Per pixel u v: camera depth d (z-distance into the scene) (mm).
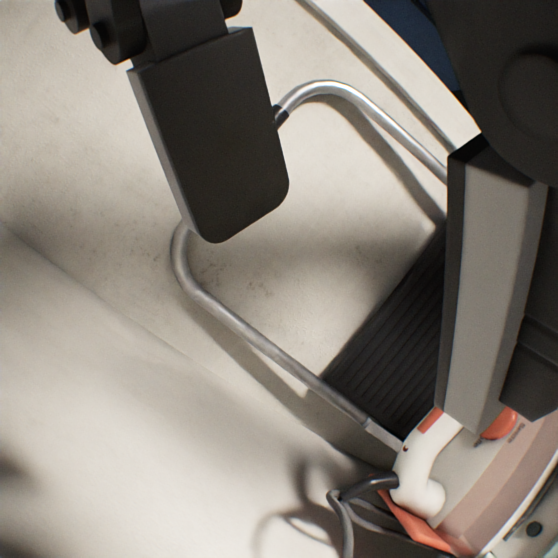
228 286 668
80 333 472
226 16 74
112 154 581
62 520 222
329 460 686
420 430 351
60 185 571
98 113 561
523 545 341
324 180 667
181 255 616
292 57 609
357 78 641
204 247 645
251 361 707
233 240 654
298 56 611
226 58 74
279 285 688
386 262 726
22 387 308
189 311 662
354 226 697
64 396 344
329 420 773
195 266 649
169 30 66
